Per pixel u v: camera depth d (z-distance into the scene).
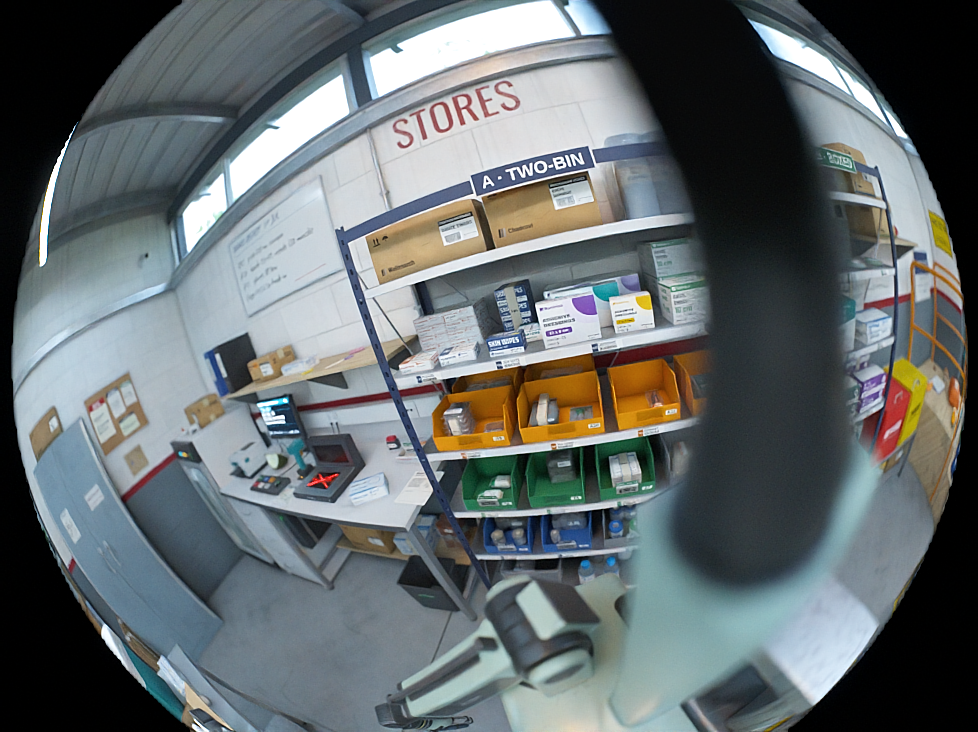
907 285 0.568
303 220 1.387
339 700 0.814
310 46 0.997
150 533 1.160
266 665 0.937
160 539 1.237
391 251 0.937
